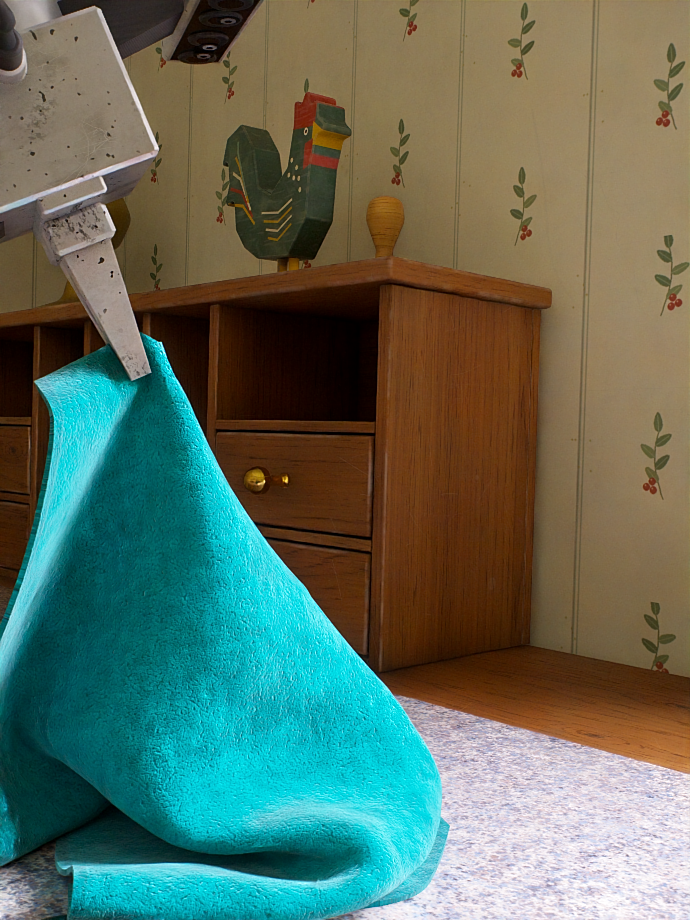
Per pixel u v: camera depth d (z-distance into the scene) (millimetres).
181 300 836
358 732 395
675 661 737
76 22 323
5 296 1269
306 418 889
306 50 1027
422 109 915
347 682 399
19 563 1061
